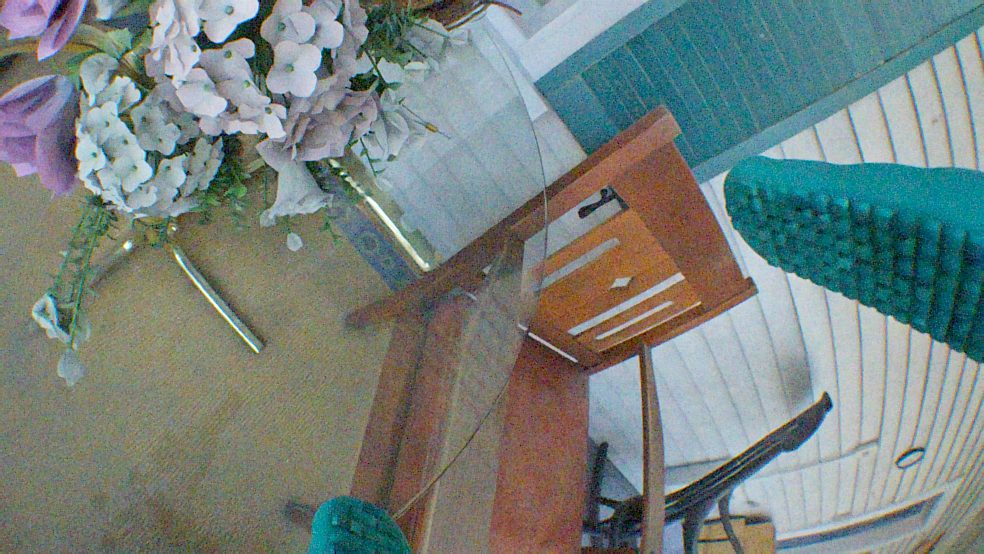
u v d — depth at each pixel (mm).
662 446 748
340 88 123
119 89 98
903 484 867
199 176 127
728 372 1095
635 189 560
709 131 739
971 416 534
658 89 747
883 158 555
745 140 700
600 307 787
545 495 648
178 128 114
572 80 807
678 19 639
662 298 761
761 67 601
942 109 390
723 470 847
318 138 189
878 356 770
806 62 545
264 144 165
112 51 74
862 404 862
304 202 190
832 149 626
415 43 189
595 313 804
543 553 582
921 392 698
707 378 1153
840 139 606
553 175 1029
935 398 658
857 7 404
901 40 374
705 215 596
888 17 371
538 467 669
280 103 133
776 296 889
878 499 1003
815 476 1146
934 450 707
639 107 779
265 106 97
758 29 562
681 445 1393
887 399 792
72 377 99
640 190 561
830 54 498
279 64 89
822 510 1225
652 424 747
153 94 98
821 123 614
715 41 628
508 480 606
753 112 668
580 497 718
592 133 860
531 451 676
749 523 1549
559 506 661
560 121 937
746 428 1181
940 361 611
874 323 740
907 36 361
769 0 511
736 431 1224
